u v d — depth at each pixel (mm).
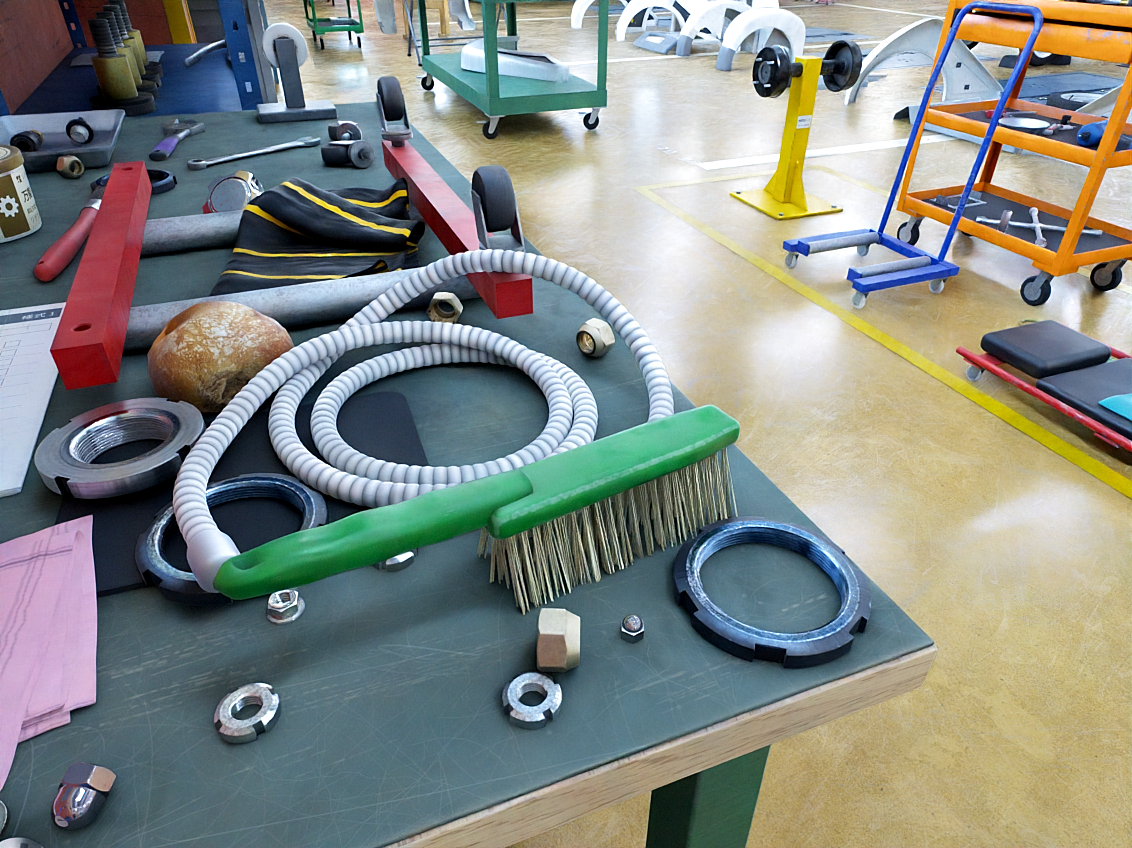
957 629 1416
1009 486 1769
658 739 333
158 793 314
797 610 395
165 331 560
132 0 2304
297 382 549
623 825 1112
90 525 438
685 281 2768
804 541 423
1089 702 1287
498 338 586
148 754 328
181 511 410
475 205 593
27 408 551
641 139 4530
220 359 534
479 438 525
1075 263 2430
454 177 1052
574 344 641
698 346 2348
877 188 3690
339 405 536
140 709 347
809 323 2479
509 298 596
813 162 4092
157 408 507
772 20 6378
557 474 389
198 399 538
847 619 374
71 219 903
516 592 405
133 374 599
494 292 593
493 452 511
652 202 3534
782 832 1104
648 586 409
